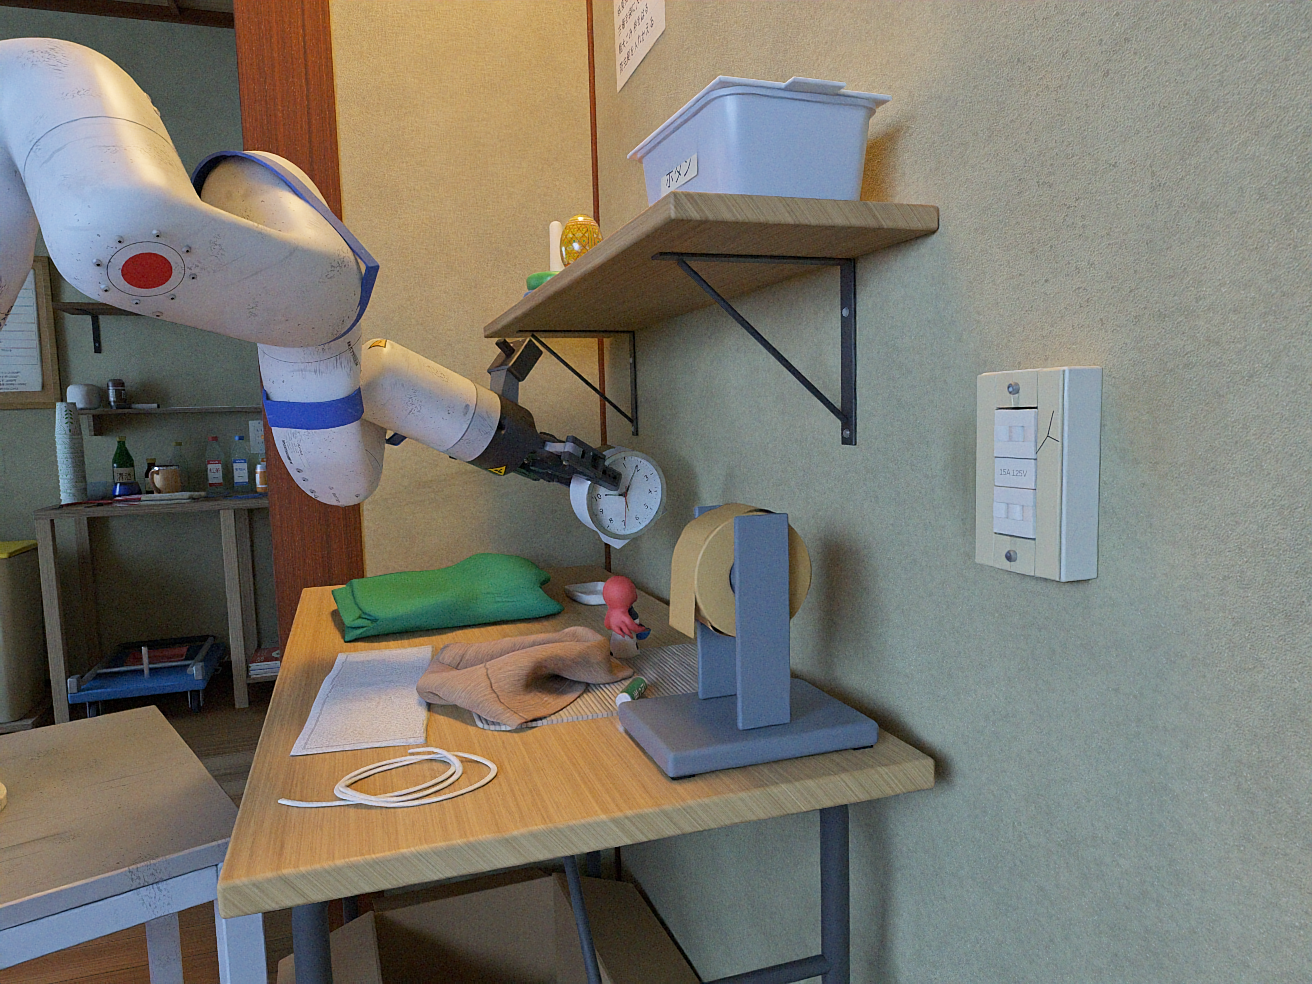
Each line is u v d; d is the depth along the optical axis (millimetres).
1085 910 533
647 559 1302
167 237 497
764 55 860
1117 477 492
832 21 741
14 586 2807
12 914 544
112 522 3218
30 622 2939
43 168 490
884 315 695
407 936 1299
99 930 575
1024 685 571
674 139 659
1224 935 446
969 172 592
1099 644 511
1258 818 425
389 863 500
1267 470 411
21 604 2863
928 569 660
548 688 757
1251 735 426
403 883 504
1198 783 455
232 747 2633
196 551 3313
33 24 3013
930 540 656
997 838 605
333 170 1305
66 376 3133
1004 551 539
